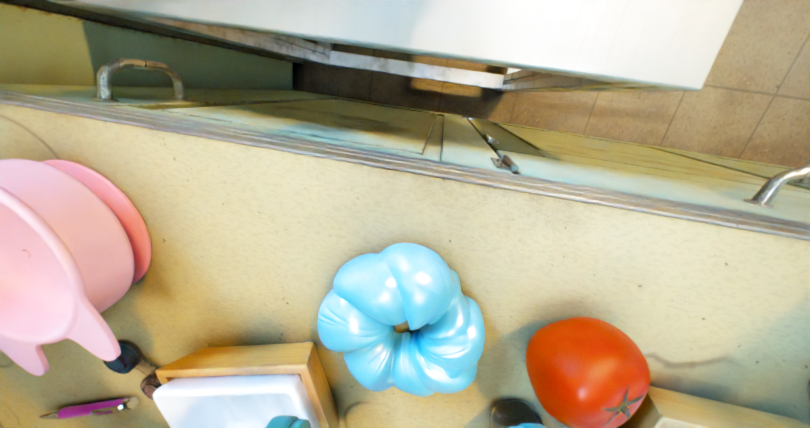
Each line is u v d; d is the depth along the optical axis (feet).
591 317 0.640
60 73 1.215
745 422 0.638
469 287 0.694
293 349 0.775
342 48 3.245
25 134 0.703
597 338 0.561
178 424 0.770
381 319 0.605
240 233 0.724
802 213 0.888
